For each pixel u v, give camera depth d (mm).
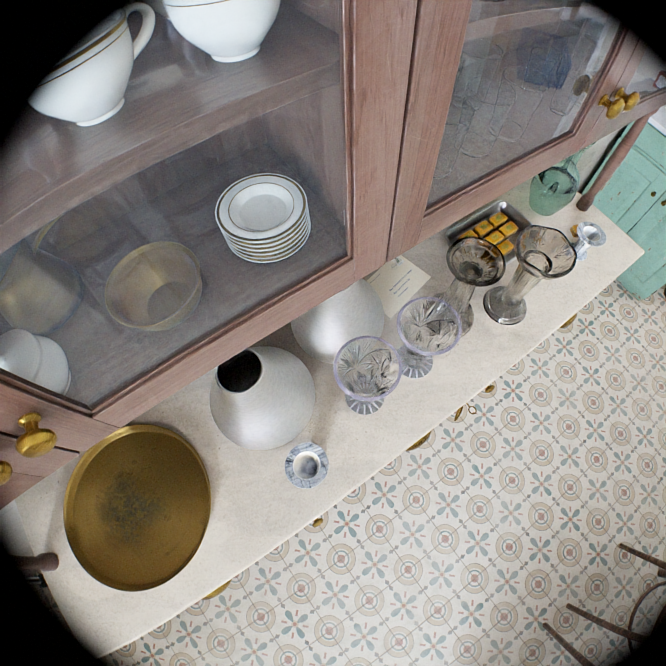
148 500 687
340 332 684
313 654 1296
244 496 700
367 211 352
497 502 1542
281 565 1431
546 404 1723
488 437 1657
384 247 430
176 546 655
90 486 692
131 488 695
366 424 762
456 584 1410
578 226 891
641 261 1771
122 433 733
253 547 663
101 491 690
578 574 1416
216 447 737
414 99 269
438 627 1343
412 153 322
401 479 1580
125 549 647
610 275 929
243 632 1321
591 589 1389
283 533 675
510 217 990
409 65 240
